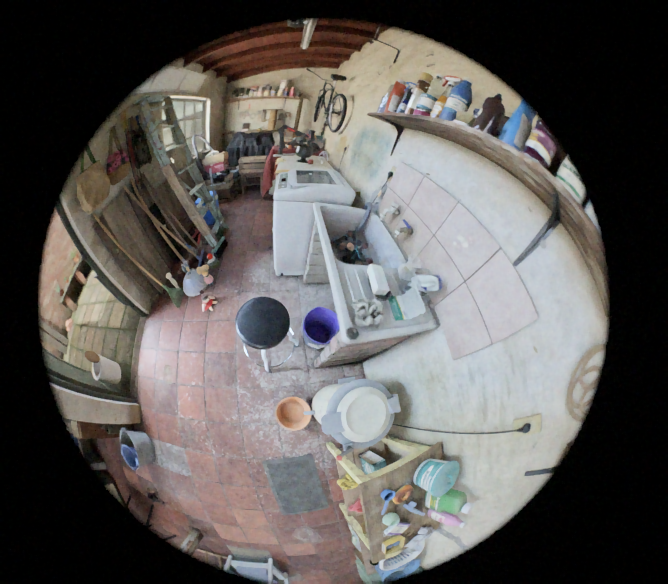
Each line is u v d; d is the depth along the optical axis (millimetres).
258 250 1771
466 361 461
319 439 973
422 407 658
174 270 1385
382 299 603
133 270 764
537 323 185
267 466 764
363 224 1023
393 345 921
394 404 653
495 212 287
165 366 918
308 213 1050
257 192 2541
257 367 1166
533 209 135
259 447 842
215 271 1509
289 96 1264
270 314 883
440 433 494
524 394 179
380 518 226
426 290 568
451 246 514
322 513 559
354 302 578
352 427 569
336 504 633
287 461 823
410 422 720
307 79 991
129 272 712
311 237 1164
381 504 279
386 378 1012
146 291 972
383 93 477
